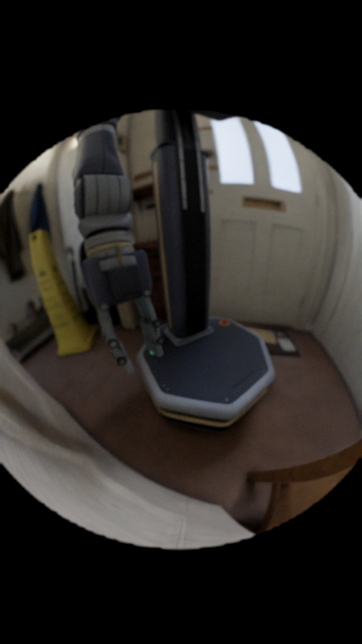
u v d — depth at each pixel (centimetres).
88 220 10.1
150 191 61.7
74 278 123.6
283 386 53.2
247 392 30.2
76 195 7.9
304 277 69.9
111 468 20.5
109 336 16.4
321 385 47.0
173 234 29.6
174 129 10.8
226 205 62.6
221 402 28.9
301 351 70.7
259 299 91.4
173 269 35.1
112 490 12.0
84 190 7.7
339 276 50.7
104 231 11.3
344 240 37.0
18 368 25.7
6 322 66.3
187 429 43.7
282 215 54.0
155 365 40.9
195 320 47.3
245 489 21.7
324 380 48.7
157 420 47.3
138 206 75.7
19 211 42.8
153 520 7.0
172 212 26.3
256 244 71.3
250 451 33.0
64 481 6.5
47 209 72.3
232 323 59.1
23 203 41.4
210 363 40.1
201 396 30.9
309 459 22.0
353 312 41.0
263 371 34.9
